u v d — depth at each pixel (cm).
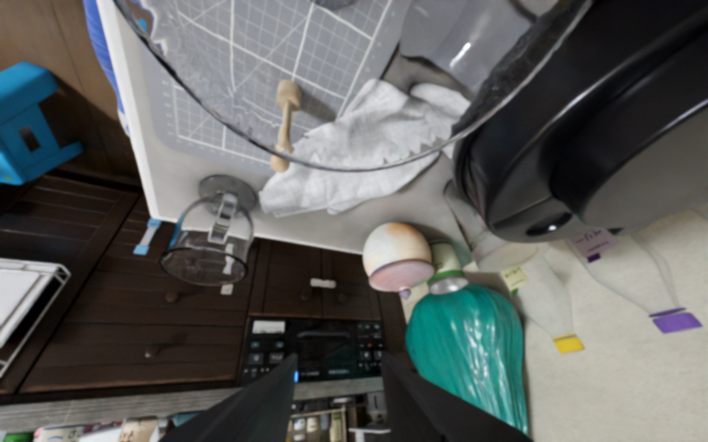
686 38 5.7
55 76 68.5
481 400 58.5
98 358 63.6
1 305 57.4
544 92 7.6
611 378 53.2
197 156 25.3
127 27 16.9
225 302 85.3
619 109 6.7
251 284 95.4
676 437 44.5
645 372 49.2
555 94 7.3
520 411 56.9
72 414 55.0
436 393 8.0
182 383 69.7
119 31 17.1
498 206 10.3
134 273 78.5
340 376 87.8
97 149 87.3
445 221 40.1
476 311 63.0
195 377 70.0
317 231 38.7
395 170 29.0
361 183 30.0
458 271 40.5
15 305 58.1
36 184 80.7
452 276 39.6
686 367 45.0
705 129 6.0
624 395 51.1
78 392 59.4
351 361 92.2
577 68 6.9
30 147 84.1
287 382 10.3
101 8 16.1
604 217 9.0
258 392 8.1
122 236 82.9
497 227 11.8
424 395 7.8
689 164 7.0
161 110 21.3
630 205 8.5
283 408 9.7
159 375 66.9
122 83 19.7
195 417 6.7
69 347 62.4
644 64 6.1
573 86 6.9
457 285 44.2
